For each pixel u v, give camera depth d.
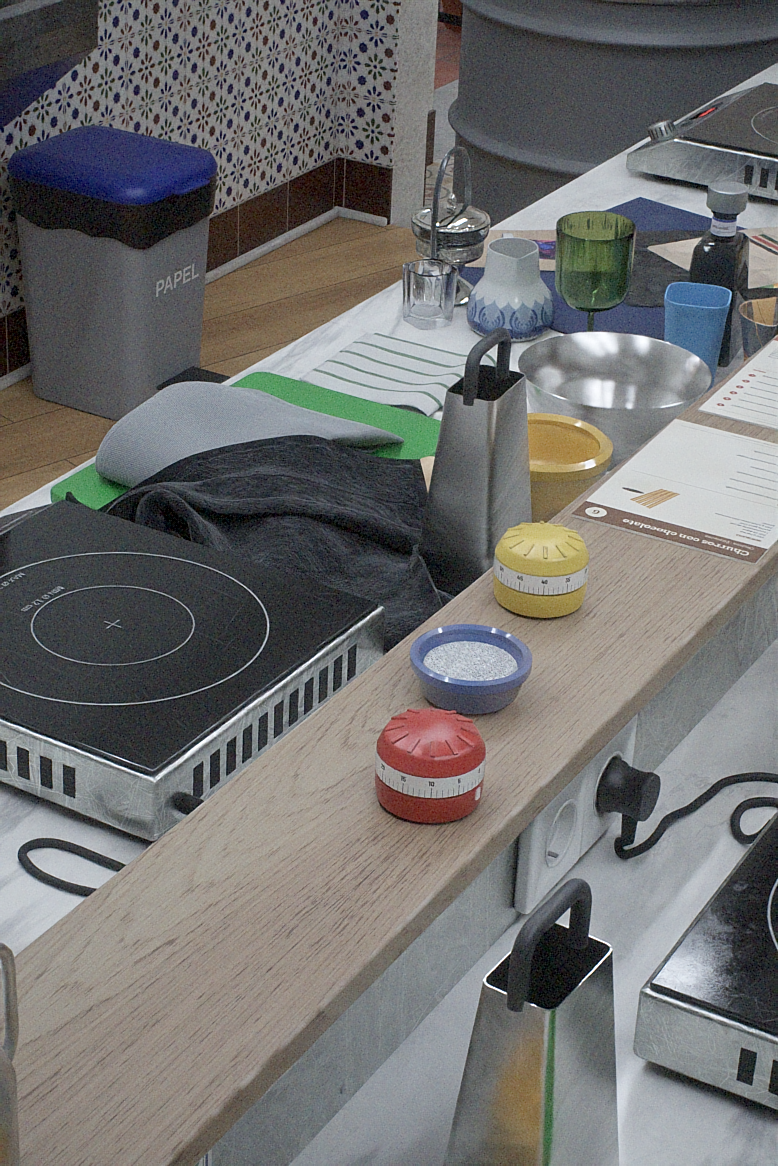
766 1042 1.355
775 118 2.953
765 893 1.472
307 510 1.952
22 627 1.729
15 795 1.651
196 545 1.857
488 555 1.883
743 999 1.377
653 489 1.819
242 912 1.316
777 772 1.721
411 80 5.309
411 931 1.324
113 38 4.518
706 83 3.985
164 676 1.676
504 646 1.550
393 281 5.087
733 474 1.849
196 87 4.813
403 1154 1.344
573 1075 1.208
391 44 5.211
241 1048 1.212
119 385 4.332
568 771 1.477
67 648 1.705
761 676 1.844
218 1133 1.176
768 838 1.527
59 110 4.432
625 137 4.011
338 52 5.270
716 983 1.389
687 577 1.696
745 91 3.085
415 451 2.158
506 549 1.624
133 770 1.573
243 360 4.664
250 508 1.950
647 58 3.945
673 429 1.921
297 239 5.294
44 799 1.649
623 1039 1.443
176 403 2.094
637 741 1.661
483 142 4.148
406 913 1.322
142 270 4.211
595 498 1.800
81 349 4.342
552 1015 1.172
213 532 1.926
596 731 1.505
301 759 1.459
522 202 4.134
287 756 1.461
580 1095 1.221
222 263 5.083
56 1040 1.211
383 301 2.520
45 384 4.428
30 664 1.683
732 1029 1.364
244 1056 1.207
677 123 3.028
